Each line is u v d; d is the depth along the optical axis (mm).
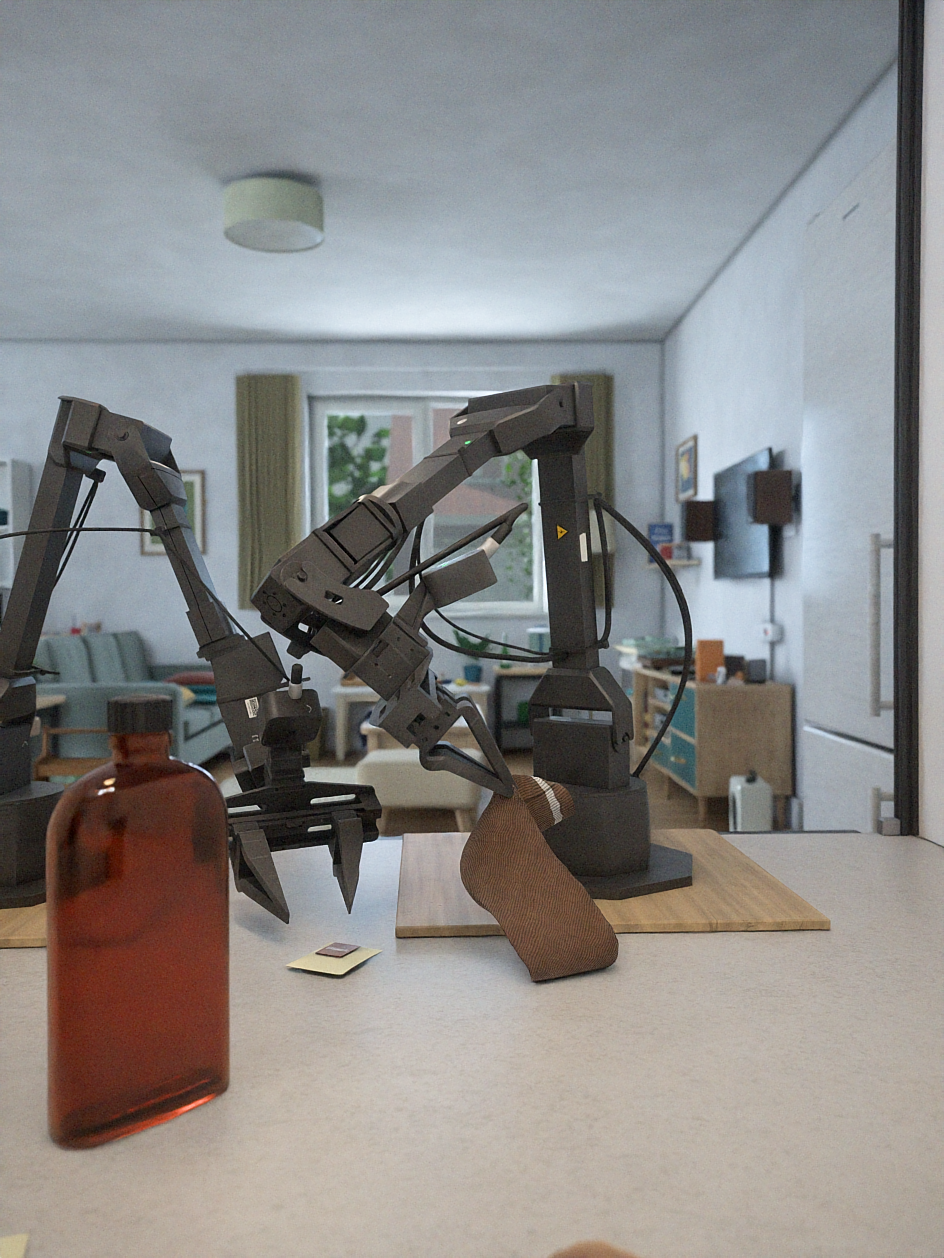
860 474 2196
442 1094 572
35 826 956
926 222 1173
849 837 1190
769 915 862
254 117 3927
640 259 5546
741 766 4575
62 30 3352
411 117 3930
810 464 2490
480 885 757
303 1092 576
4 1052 634
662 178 4506
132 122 3969
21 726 1014
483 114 3910
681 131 4067
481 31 3356
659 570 7262
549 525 994
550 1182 485
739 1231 448
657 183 4558
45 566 975
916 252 1186
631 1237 444
